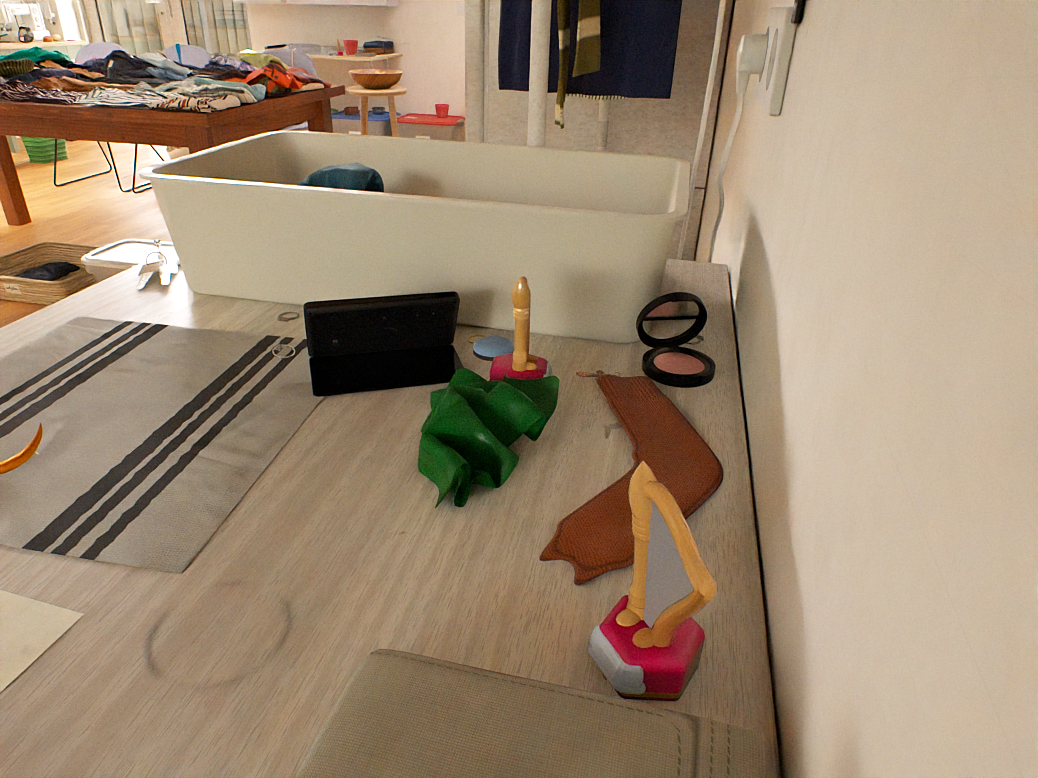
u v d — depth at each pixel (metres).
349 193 0.637
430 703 0.289
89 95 2.317
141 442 0.502
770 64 0.618
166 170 0.726
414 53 5.315
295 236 0.685
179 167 0.744
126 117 2.257
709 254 0.893
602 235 0.612
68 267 3.035
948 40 0.222
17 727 0.305
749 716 0.321
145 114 2.237
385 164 0.909
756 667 0.345
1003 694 0.142
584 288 0.644
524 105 1.809
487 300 0.675
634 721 0.285
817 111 0.430
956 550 0.172
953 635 0.167
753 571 0.405
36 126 2.438
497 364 0.570
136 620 0.360
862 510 0.247
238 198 0.676
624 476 0.475
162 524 0.425
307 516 0.437
